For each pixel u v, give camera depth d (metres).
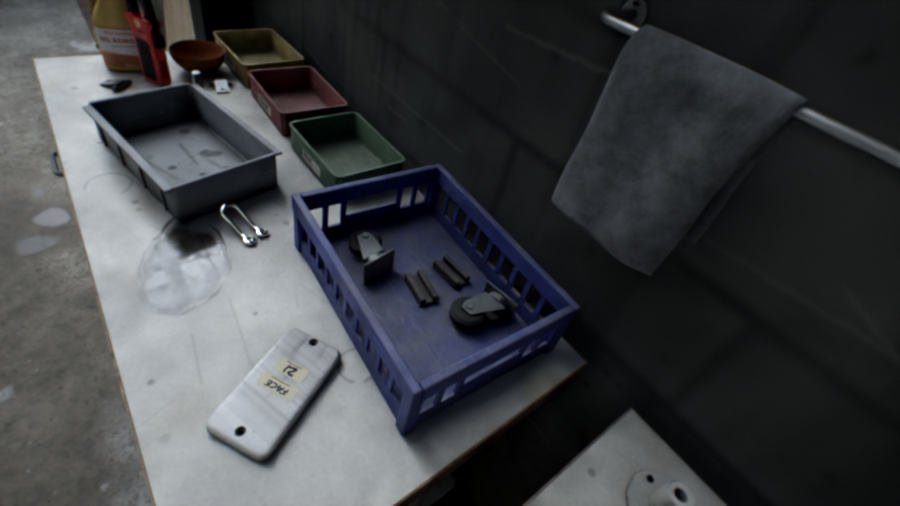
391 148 0.906
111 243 0.670
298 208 0.653
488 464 1.090
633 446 0.595
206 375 0.553
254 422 0.510
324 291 0.675
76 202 0.715
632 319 0.631
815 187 0.423
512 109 0.695
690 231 0.479
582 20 0.560
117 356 0.549
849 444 0.463
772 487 0.541
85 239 0.666
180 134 0.893
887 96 0.367
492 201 0.795
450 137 0.837
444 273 0.733
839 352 0.446
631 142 0.471
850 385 0.447
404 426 0.525
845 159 0.400
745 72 0.381
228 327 0.607
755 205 0.467
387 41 0.908
